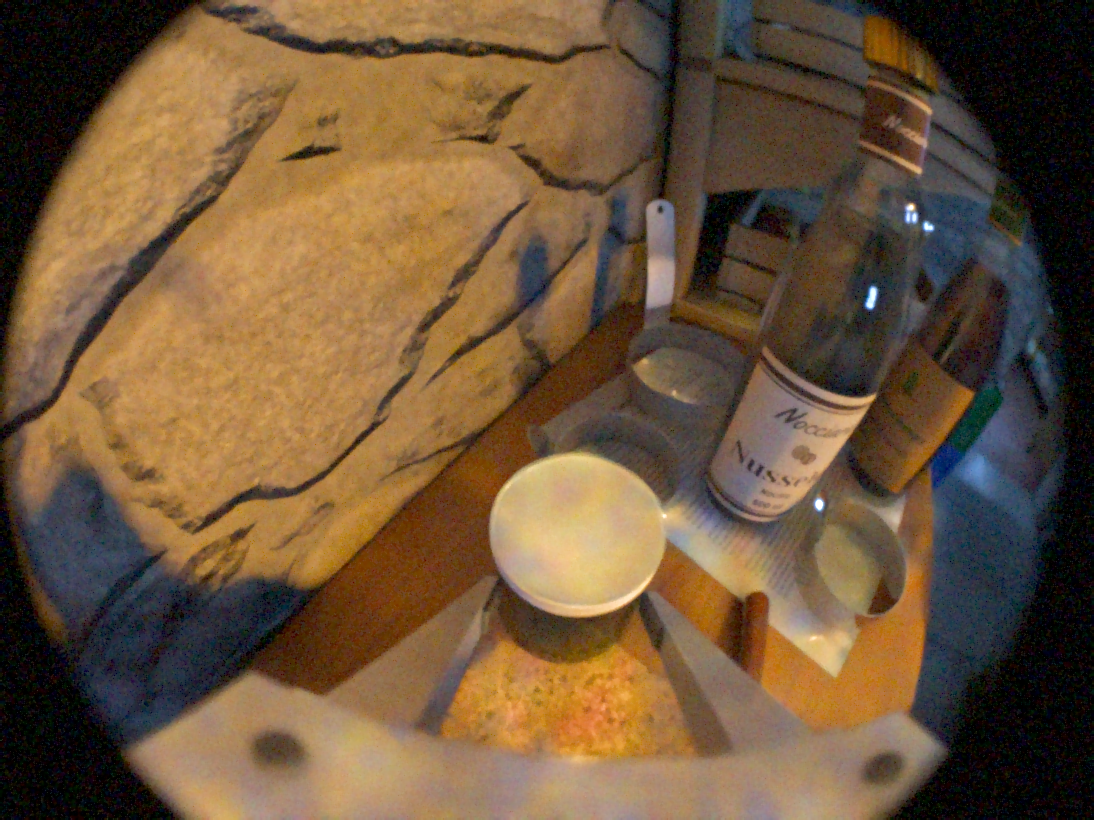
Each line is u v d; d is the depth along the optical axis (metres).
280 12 0.066
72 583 0.071
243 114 0.082
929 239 0.962
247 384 0.131
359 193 0.136
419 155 0.149
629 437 0.269
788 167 0.288
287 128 0.098
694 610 0.192
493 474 0.258
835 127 0.233
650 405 0.285
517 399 0.321
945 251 0.931
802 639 0.171
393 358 0.193
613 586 0.120
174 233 0.083
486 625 0.117
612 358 0.340
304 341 0.146
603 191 0.290
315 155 0.112
